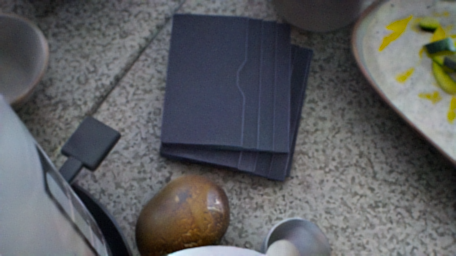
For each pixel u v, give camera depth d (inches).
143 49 20.06
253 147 18.23
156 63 19.79
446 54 18.98
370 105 19.53
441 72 18.77
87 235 13.99
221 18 19.46
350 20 19.96
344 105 19.51
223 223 16.69
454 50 18.89
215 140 18.20
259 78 18.91
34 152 11.52
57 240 12.15
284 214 18.40
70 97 19.37
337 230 18.30
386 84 18.73
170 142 18.15
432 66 18.88
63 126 19.07
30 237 11.03
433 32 19.27
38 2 20.42
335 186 18.70
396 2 19.58
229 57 19.03
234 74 18.86
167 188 17.07
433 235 18.33
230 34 19.28
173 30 19.28
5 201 10.06
